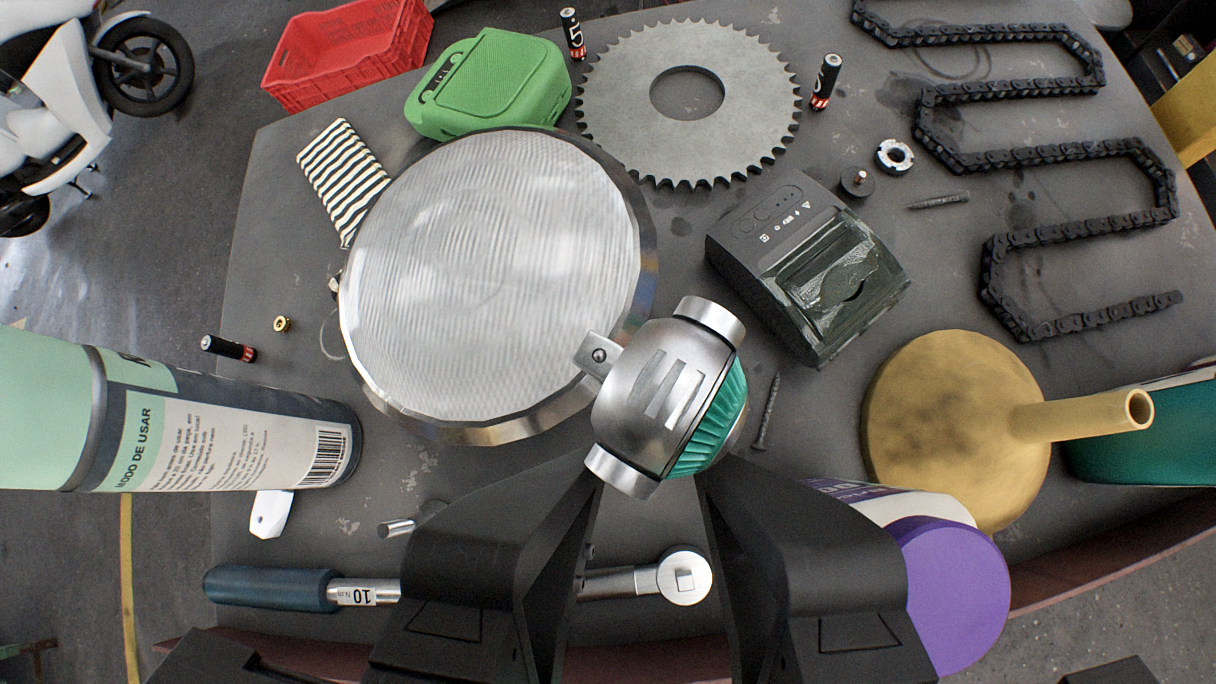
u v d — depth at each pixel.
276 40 1.888
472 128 0.315
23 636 1.248
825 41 0.345
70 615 1.234
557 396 0.199
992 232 0.279
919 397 0.232
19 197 1.647
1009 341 0.258
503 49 0.326
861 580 0.059
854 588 0.059
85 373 0.136
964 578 0.095
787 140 0.322
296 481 0.257
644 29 0.369
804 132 0.324
